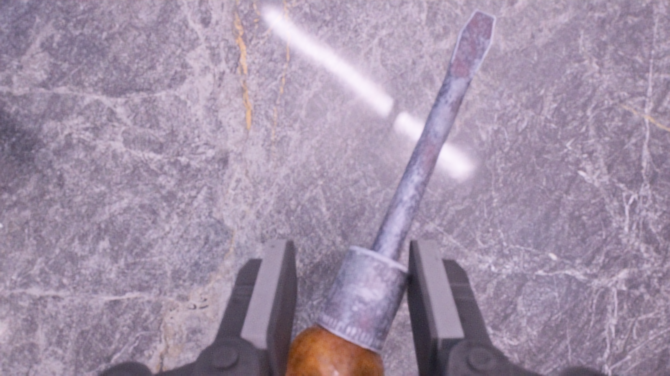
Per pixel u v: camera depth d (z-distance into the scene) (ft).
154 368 0.723
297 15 0.692
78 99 0.693
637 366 0.739
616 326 0.734
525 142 0.712
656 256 0.728
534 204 0.719
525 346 0.733
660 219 0.725
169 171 0.703
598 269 0.728
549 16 0.700
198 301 0.717
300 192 0.710
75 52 0.689
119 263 0.711
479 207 0.717
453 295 0.347
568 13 0.701
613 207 0.722
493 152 0.712
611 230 0.724
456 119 0.708
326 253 0.717
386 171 0.710
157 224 0.708
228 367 0.267
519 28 0.701
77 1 0.684
